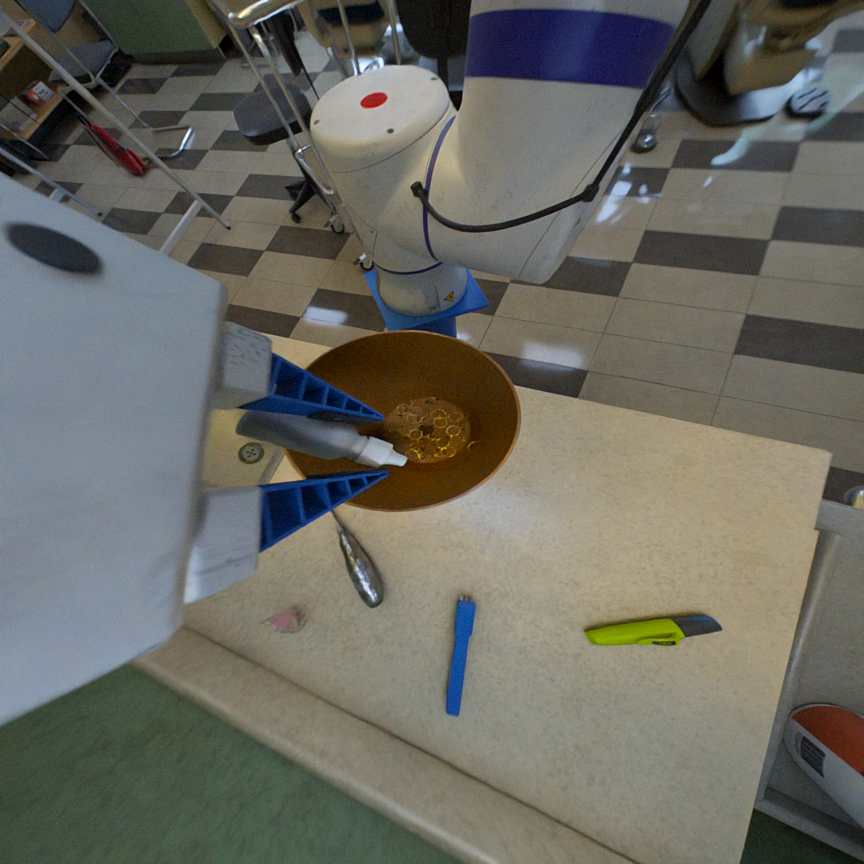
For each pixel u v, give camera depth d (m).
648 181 1.372
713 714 0.236
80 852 0.165
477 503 0.306
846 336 1.075
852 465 0.977
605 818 0.231
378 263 0.396
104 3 2.046
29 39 0.944
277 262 1.632
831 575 0.268
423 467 0.305
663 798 0.229
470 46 0.179
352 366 0.223
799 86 1.365
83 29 2.347
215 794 0.203
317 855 0.187
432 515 0.310
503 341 1.293
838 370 1.052
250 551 0.050
